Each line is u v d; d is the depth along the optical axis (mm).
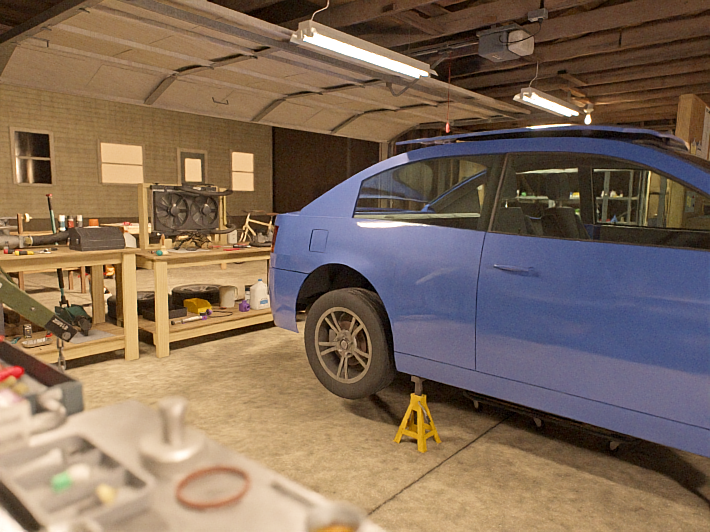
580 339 2098
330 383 3061
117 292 4499
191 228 4750
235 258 4639
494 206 2412
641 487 2386
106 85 4415
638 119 8063
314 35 2968
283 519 669
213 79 4742
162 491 729
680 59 5076
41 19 3081
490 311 2337
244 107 5424
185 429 856
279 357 4189
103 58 4018
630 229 3383
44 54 3855
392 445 2728
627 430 2059
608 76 5488
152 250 4465
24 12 4098
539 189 9777
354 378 2957
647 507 2232
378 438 2804
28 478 721
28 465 789
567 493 2319
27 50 3770
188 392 3418
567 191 3334
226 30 3151
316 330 3122
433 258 2530
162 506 695
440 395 3434
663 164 2032
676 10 3520
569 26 3957
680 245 3220
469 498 2261
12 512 681
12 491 694
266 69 4314
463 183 3976
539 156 3394
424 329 2584
